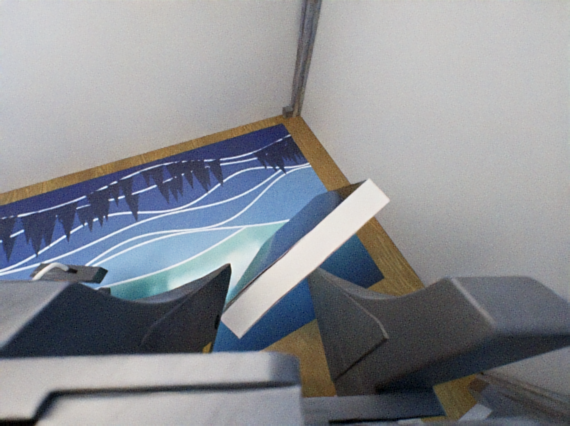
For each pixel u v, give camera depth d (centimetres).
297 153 73.6
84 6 37.1
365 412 5.4
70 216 57.8
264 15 50.6
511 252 34.0
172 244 56.1
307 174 69.7
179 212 60.5
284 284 12.2
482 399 42.9
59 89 45.5
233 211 61.7
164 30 44.7
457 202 39.0
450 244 43.7
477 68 29.2
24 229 55.4
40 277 35.3
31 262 51.8
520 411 51.3
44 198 59.8
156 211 60.1
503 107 28.3
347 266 56.4
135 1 39.2
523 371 39.8
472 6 27.3
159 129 64.5
